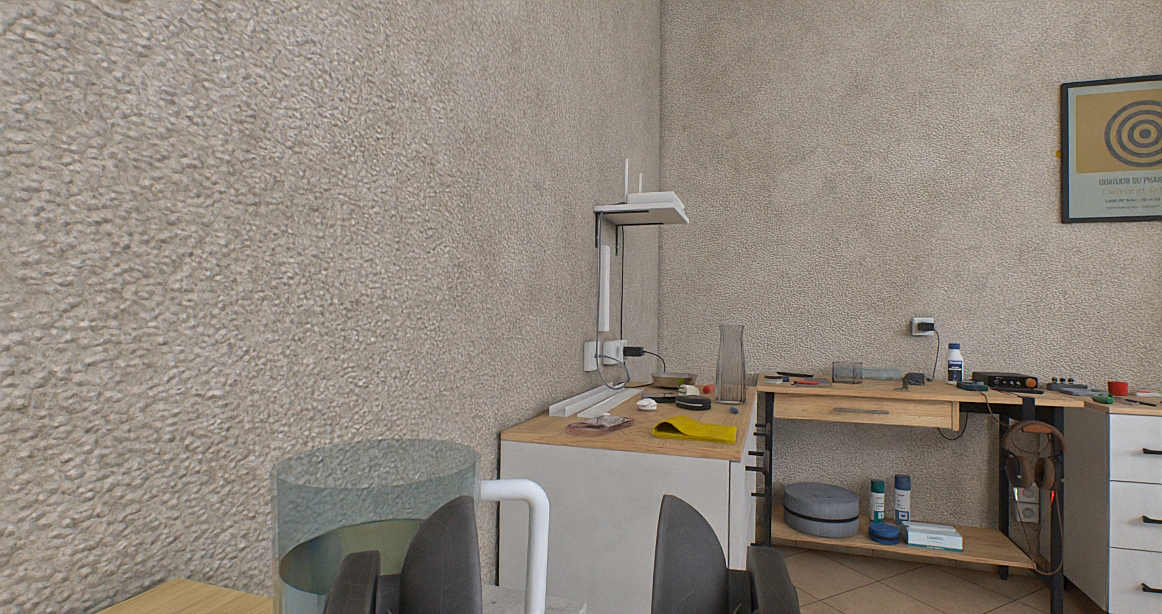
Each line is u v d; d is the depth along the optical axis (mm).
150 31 469
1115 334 2024
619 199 1902
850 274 2304
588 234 1588
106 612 421
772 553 103
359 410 713
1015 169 2130
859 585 2001
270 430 586
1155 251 1992
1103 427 1665
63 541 414
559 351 1380
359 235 711
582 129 1532
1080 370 2054
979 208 2165
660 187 2556
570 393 1457
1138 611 1605
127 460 455
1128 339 2012
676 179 2535
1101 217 2029
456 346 932
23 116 389
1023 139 2124
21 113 388
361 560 97
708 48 2501
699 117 2508
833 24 2341
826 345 2327
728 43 2474
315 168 641
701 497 946
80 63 421
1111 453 1634
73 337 419
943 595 1933
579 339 1521
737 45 2462
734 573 104
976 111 2174
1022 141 2125
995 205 2148
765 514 1381
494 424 1061
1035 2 2120
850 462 2289
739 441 998
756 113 2432
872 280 2277
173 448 490
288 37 603
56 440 409
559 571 1022
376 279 743
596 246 1647
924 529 1943
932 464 2197
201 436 515
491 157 1042
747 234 2434
